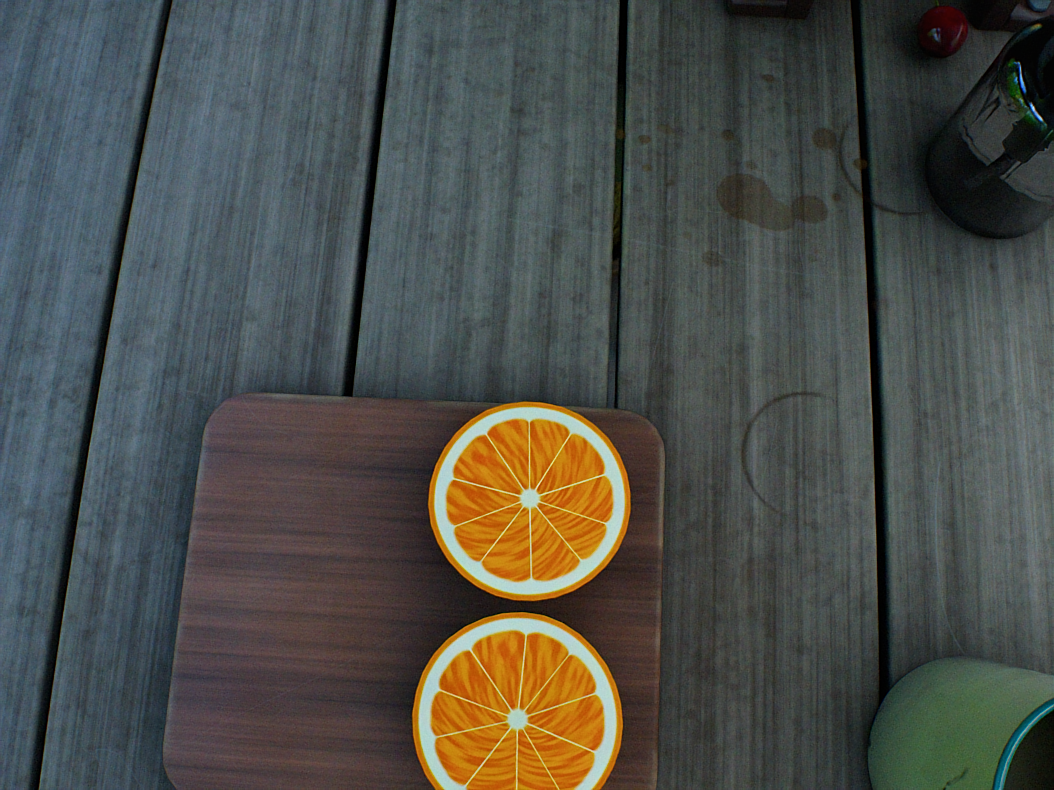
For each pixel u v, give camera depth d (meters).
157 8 0.457
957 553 0.381
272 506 0.374
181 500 0.394
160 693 0.374
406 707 0.353
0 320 0.416
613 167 0.430
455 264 0.418
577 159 0.430
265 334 0.412
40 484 0.397
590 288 0.414
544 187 0.427
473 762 0.315
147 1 0.458
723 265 0.416
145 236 0.425
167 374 0.408
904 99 0.435
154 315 0.415
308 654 0.359
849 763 0.361
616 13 0.450
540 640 0.325
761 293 0.412
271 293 0.417
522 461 0.341
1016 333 0.405
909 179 0.425
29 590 0.385
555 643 0.325
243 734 0.352
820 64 0.441
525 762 0.315
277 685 0.356
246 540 0.371
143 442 0.400
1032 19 0.433
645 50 0.444
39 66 0.450
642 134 0.433
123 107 0.443
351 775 0.347
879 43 0.443
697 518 0.387
